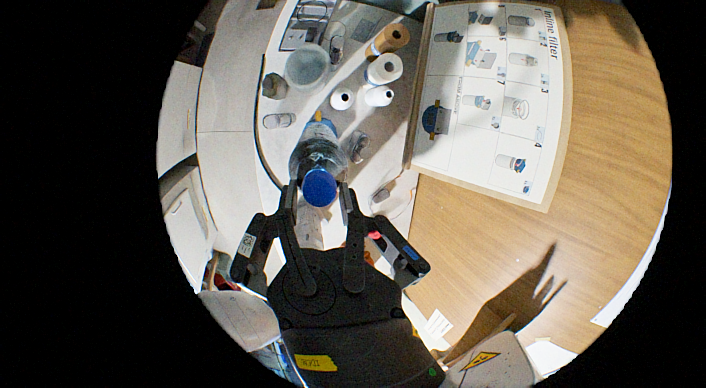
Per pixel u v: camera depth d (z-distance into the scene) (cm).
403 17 44.2
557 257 20.8
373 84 39.2
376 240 12.6
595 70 14.4
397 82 50.6
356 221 11.3
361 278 7.0
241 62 58.5
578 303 10.8
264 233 7.4
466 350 17.8
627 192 9.7
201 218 39.7
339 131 45.7
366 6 37.0
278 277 5.1
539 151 24.4
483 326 25.0
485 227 38.7
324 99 40.9
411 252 10.5
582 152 19.6
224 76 51.7
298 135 39.5
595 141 17.0
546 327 14.0
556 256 21.1
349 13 35.5
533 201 25.4
